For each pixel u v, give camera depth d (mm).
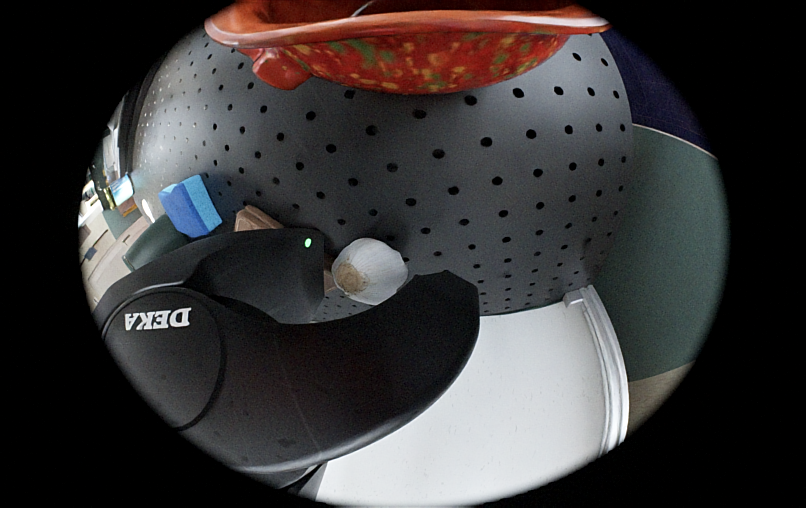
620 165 63
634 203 238
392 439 96
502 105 62
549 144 71
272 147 87
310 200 114
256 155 92
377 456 71
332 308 236
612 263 373
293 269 80
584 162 71
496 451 51
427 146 84
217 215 130
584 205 90
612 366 64
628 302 274
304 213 122
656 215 167
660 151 95
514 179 89
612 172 68
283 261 73
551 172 81
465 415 106
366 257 102
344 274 107
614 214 89
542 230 111
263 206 121
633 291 259
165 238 128
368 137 83
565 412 62
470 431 86
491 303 182
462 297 56
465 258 136
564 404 72
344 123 78
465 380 145
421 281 60
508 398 110
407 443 89
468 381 142
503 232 115
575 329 137
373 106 71
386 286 103
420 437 95
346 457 70
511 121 67
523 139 73
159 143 65
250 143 84
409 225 120
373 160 92
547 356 133
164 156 79
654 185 151
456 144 81
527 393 106
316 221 126
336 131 81
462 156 85
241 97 59
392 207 112
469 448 65
